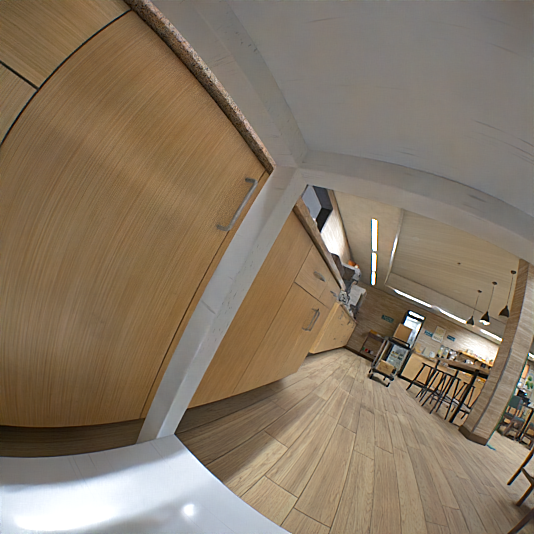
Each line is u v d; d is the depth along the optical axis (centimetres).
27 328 19.5
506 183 16.3
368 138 26.5
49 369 23.4
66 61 10.8
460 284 396.7
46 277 21.3
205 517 18.7
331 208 310.4
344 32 12.6
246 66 19.1
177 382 33.2
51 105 13.0
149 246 34.9
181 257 41.5
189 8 10.5
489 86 8.6
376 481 65.3
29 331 19.9
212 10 11.7
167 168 31.7
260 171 49.5
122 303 33.9
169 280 41.1
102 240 27.5
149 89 22.5
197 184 37.8
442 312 516.1
